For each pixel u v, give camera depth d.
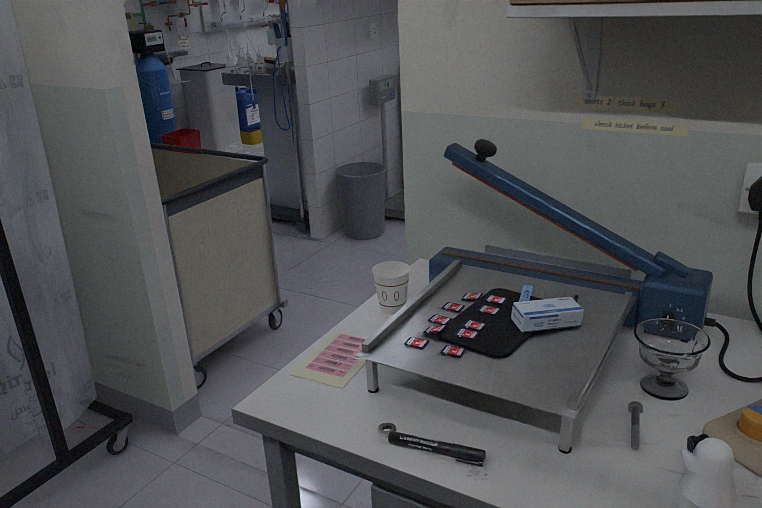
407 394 1.023
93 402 2.338
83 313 2.372
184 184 2.968
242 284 2.683
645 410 0.961
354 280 3.436
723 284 1.209
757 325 1.162
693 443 0.800
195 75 5.590
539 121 1.269
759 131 1.091
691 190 1.177
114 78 1.893
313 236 4.002
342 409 0.996
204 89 5.600
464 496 0.828
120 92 1.917
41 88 2.013
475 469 0.866
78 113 1.969
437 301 1.144
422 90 1.370
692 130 1.140
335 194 4.023
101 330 2.353
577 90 1.212
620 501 0.805
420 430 0.943
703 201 1.173
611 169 1.234
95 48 1.827
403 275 1.221
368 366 1.012
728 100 1.097
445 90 1.344
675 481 0.831
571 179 1.280
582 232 1.157
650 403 0.976
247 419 1.000
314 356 1.132
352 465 0.915
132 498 2.080
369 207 3.851
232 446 2.282
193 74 5.598
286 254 3.792
